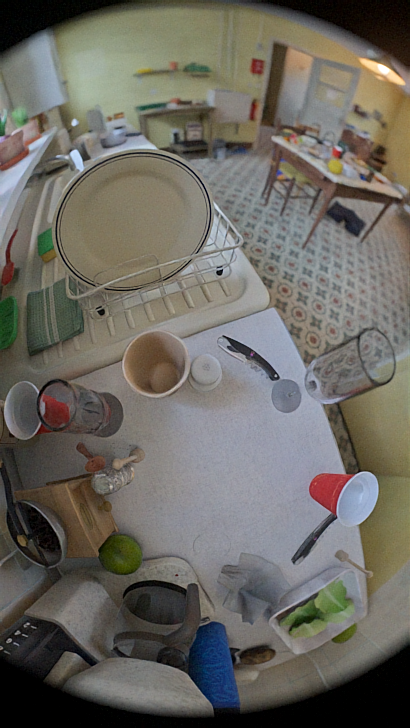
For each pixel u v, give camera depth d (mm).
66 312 374
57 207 190
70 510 201
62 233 227
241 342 377
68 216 213
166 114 1391
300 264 1516
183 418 337
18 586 125
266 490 299
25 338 372
